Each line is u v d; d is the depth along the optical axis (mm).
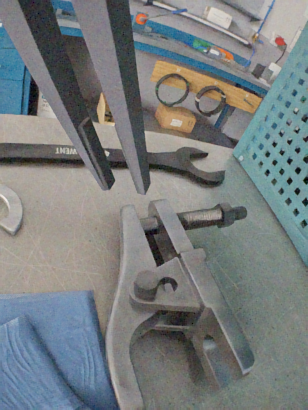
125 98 65
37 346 133
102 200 247
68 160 263
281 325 211
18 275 164
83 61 1768
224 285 225
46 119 315
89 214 229
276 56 2061
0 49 1059
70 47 1647
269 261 270
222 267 240
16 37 55
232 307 210
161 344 167
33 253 181
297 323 218
